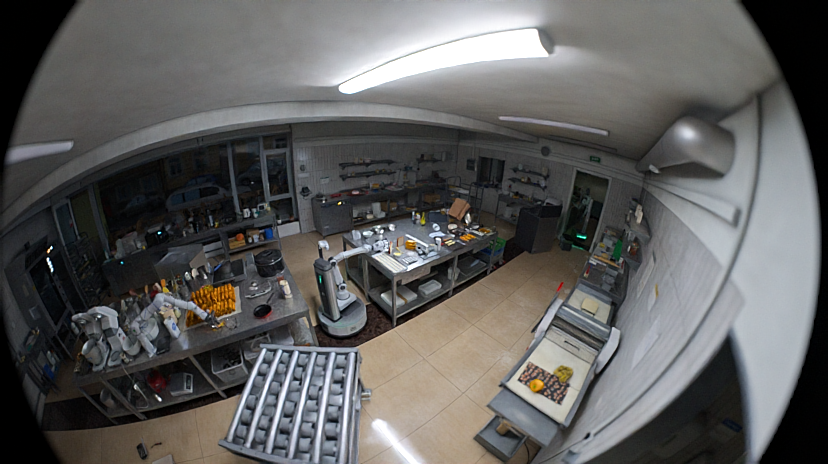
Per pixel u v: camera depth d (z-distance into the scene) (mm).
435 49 781
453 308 3363
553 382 1283
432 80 1399
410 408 1945
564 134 3419
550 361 1459
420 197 6772
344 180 5794
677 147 494
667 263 931
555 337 1679
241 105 1624
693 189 667
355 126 5376
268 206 5040
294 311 1961
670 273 822
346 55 885
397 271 2670
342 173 5682
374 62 1024
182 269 2481
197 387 1497
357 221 5846
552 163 5481
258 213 4325
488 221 6899
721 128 235
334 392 1359
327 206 5049
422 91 1807
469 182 7982
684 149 449
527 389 1269
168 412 1186
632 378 718
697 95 276
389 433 1688
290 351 1669
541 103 1561
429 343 2751
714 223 389
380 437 1644
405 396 2072
